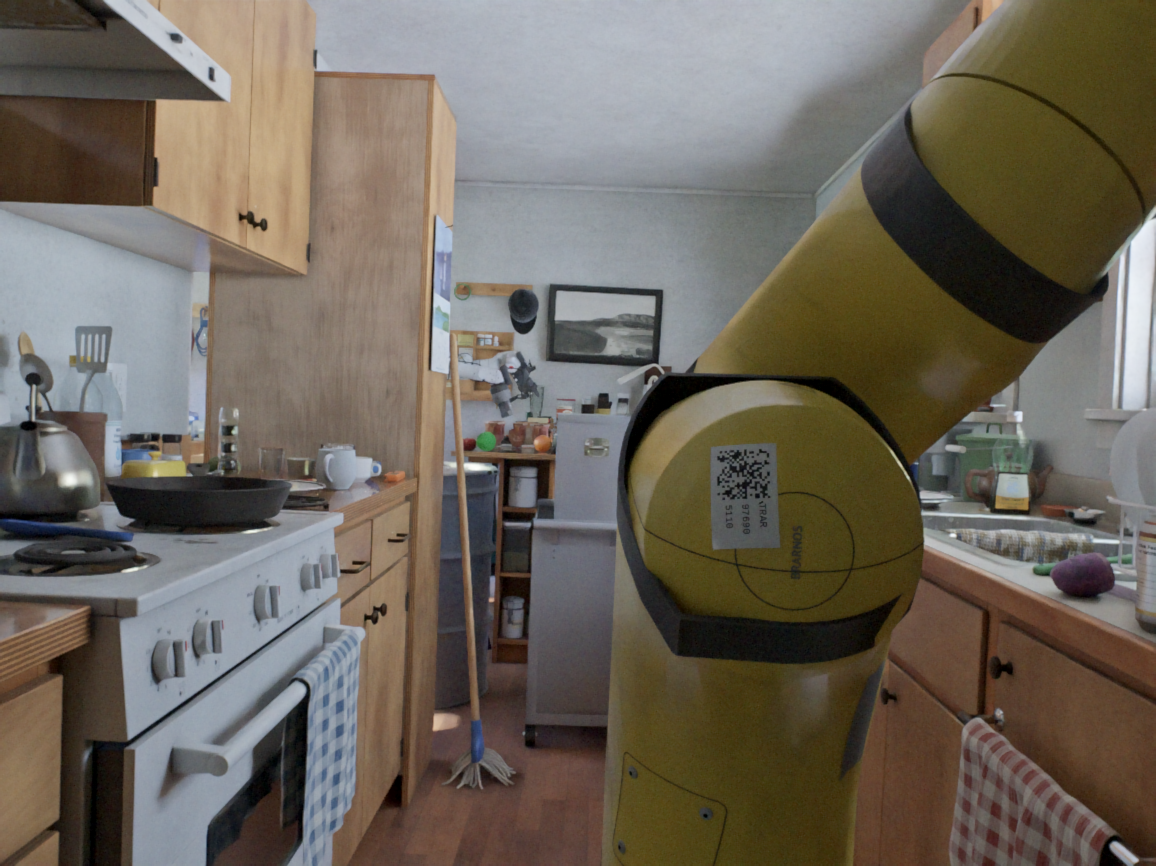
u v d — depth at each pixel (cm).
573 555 314.1
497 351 557.0
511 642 416.6
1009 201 36.9
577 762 305.3
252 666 127.2
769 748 35.8
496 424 450.1
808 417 31.7
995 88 38.0
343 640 151.3
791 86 372.4
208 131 192.5
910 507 31.6
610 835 41.6
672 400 42.6
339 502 193.4
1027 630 128.5
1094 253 38.2
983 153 37.4
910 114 40.9
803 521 30.1
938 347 39.2
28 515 146.0
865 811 194.7
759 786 36.7
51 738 89.8
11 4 138.6
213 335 264.1
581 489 314.3
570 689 315.2
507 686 383.9
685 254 554.0
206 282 560.2
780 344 43.8
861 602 30.7
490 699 366.3
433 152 263.9
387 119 261.6
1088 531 199.3
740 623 30.5
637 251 554.5
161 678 101.5
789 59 344.1
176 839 105.5
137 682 97.3
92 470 152.5
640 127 435.5
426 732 292.2
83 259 207.6
